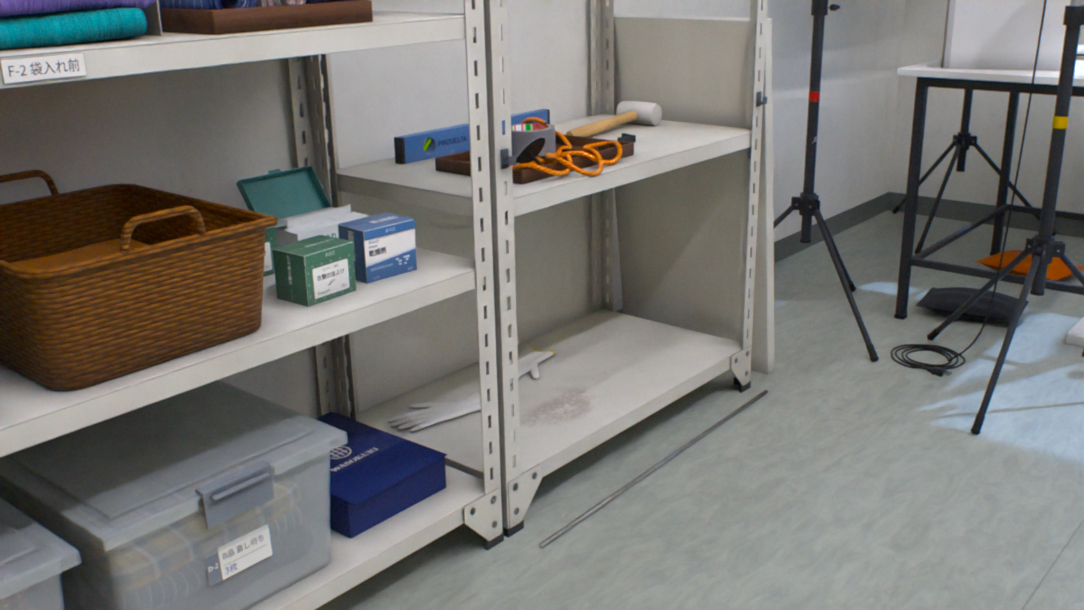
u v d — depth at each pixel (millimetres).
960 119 3955
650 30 2494
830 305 3134
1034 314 3025
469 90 1639
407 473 1797
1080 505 2004
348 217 1821
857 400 2482
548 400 2241
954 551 1862
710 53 2412
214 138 1842
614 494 2061
